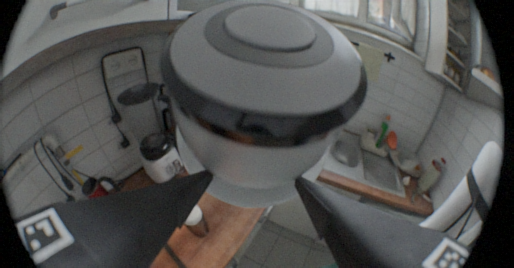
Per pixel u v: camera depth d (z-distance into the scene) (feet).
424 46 1.282
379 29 2.229
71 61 0.627
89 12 0.300
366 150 2.563
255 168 0.180
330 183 1.962
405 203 1.272
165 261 0.866
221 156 0.177
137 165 1.829
